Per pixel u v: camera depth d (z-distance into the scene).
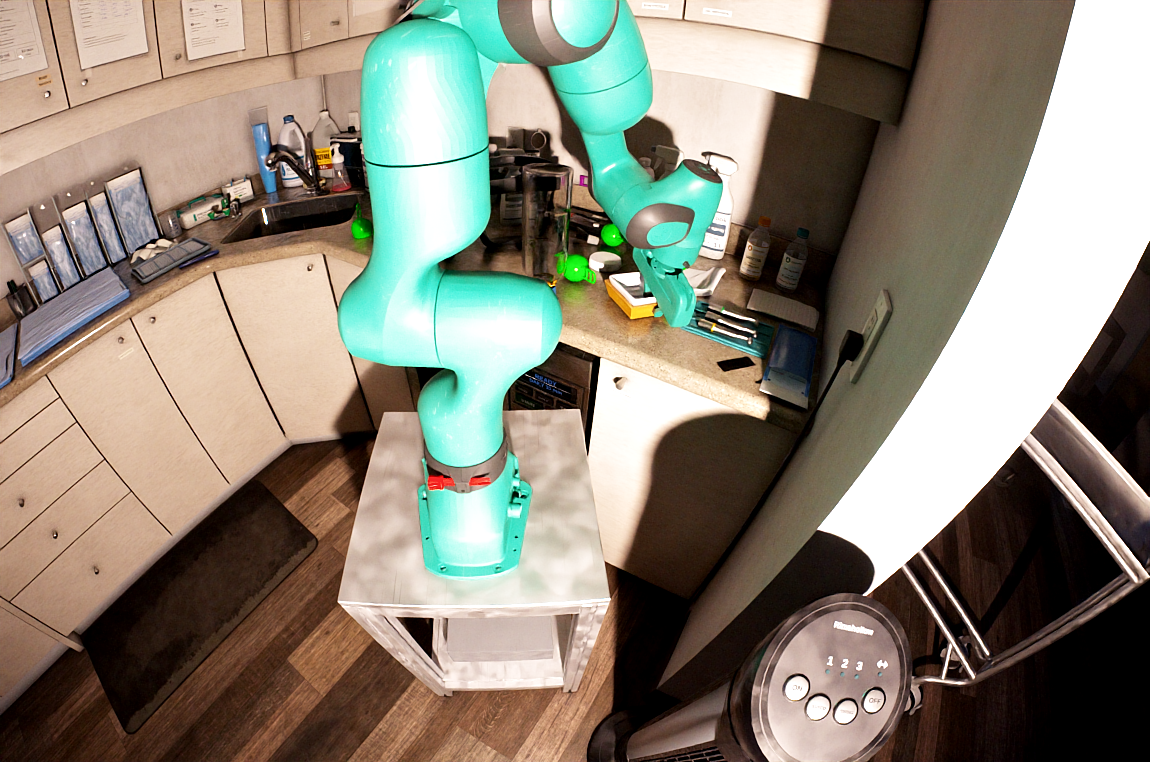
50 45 0.439
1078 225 0.168
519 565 0.592
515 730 0.947
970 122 0.277
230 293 1.111
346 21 0.978
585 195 1.322
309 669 0.979
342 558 1.289
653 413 0.858
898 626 0.307
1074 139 0.145
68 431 0.708
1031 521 1.478
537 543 0.623
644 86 0.409
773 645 0.319
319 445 1.657
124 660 0.772
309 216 1.492
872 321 0.482
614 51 0.358
